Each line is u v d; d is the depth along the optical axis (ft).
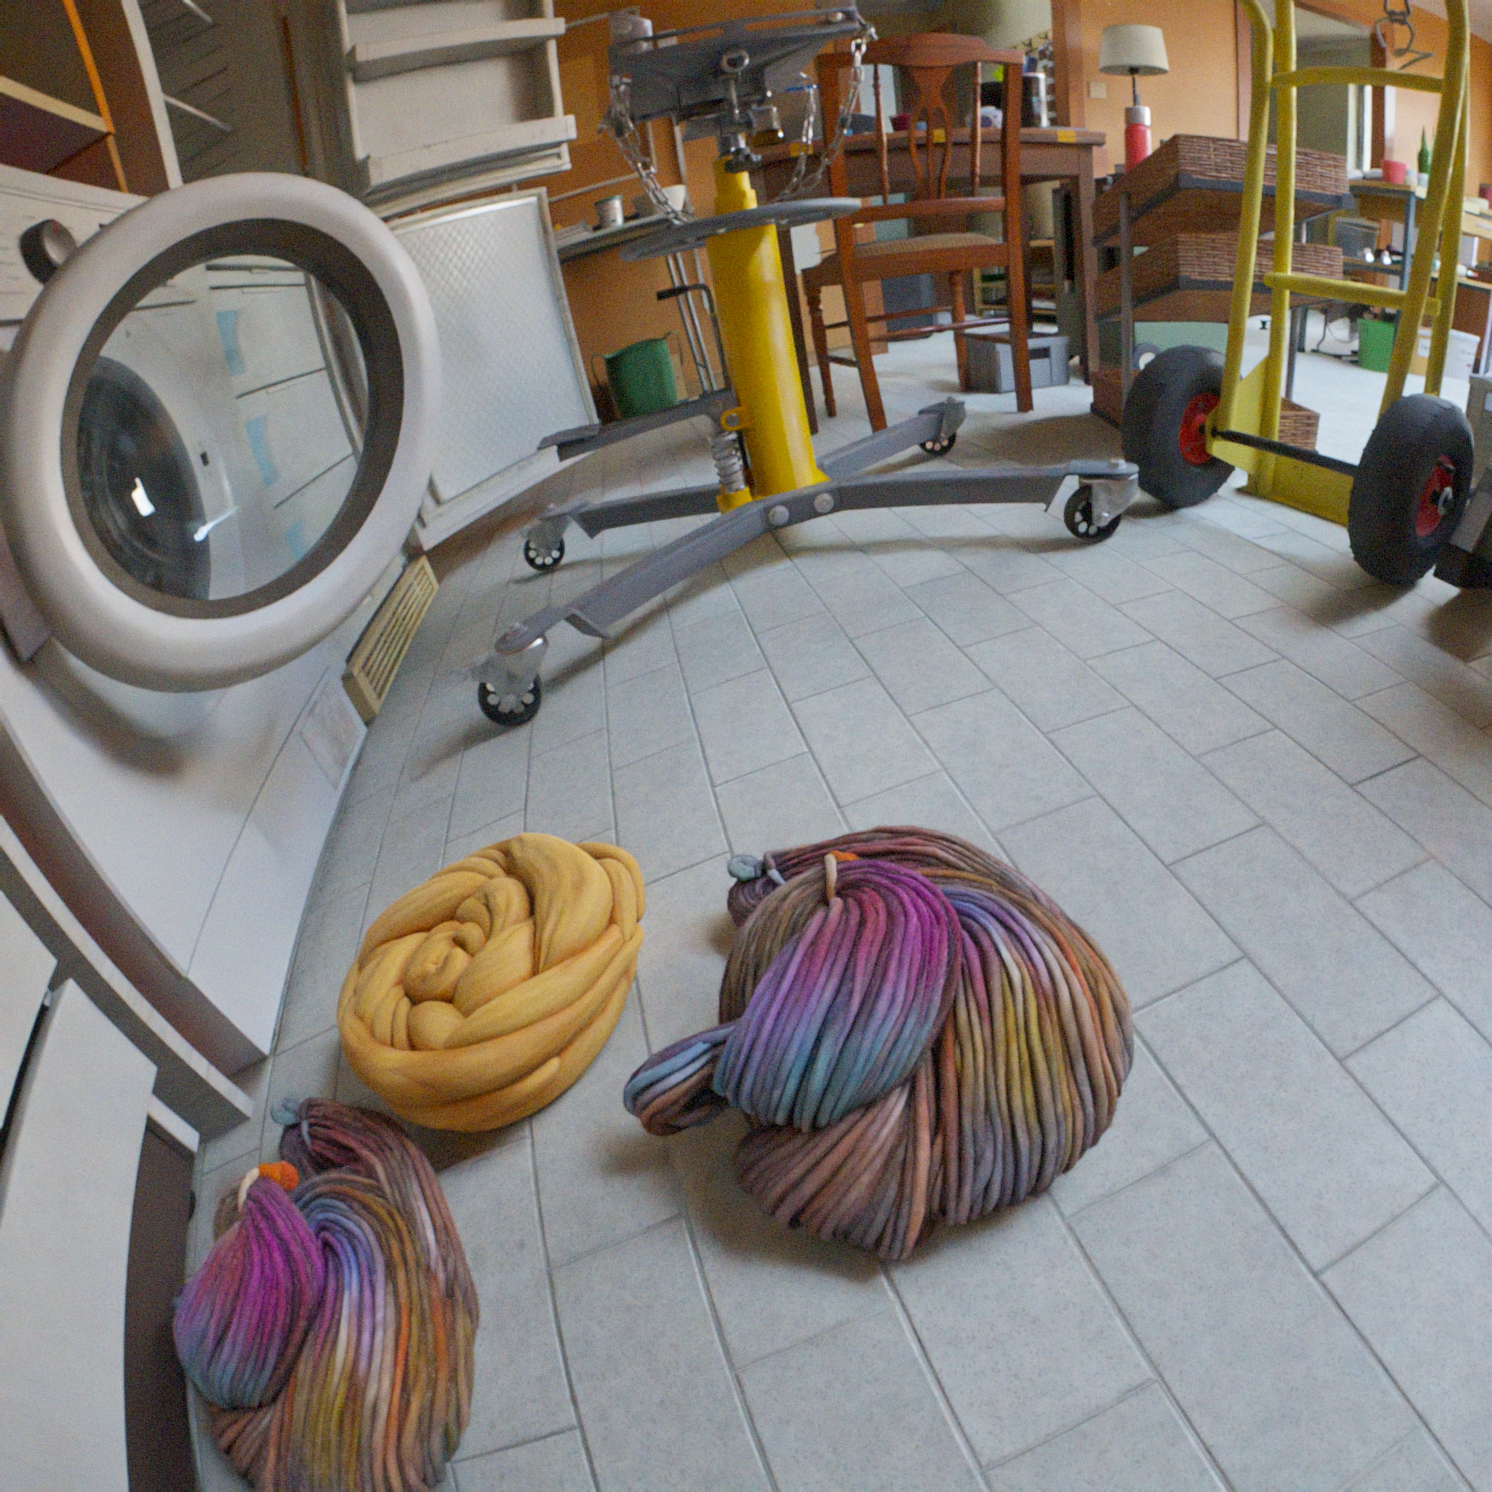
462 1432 0.950
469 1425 0.992
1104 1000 1.450
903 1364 1.136
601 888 1.555
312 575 1.401
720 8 4.493
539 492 5.637
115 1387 0.513
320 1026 1.632
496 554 4.410
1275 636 2.686
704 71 1.737
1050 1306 1.200
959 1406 1.087
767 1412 1.074
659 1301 1.201
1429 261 2.174
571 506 3.693
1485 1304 1.121
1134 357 6.067
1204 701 2.392
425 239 2.569
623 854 1.753
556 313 3.917
